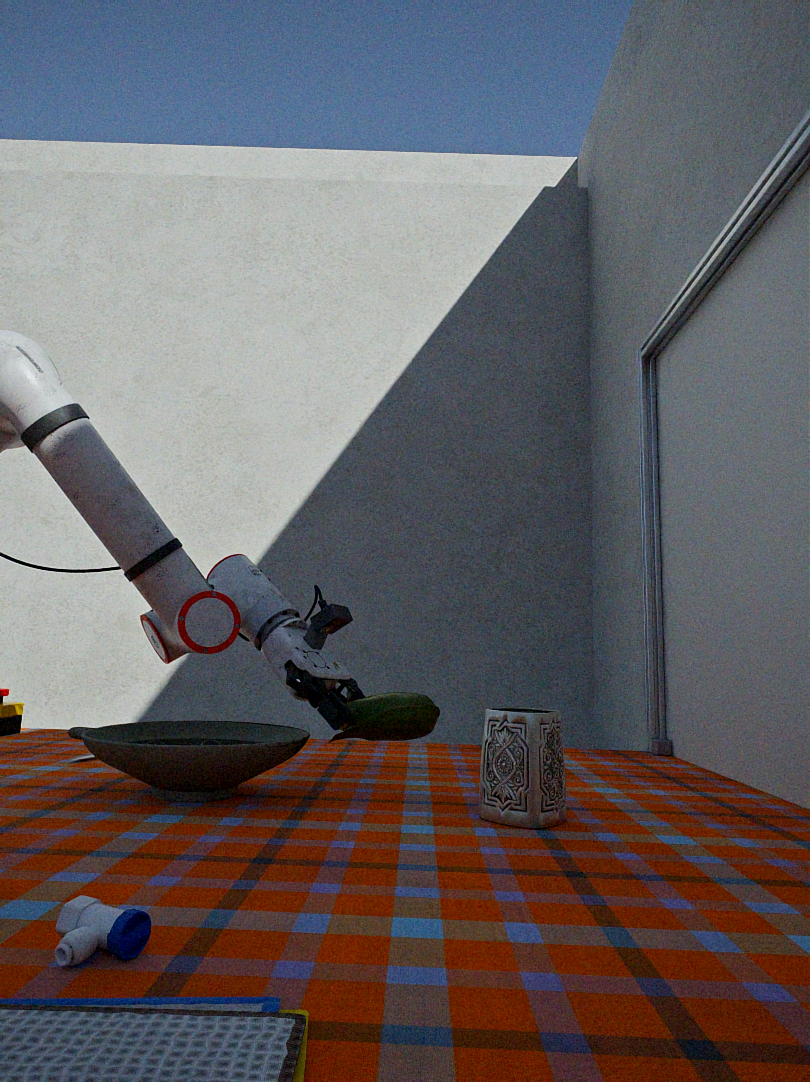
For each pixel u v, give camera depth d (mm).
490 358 2087
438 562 1986
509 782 697
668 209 1486
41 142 2336
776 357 923
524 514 2009
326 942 400
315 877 514
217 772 711
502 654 1944
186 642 864
